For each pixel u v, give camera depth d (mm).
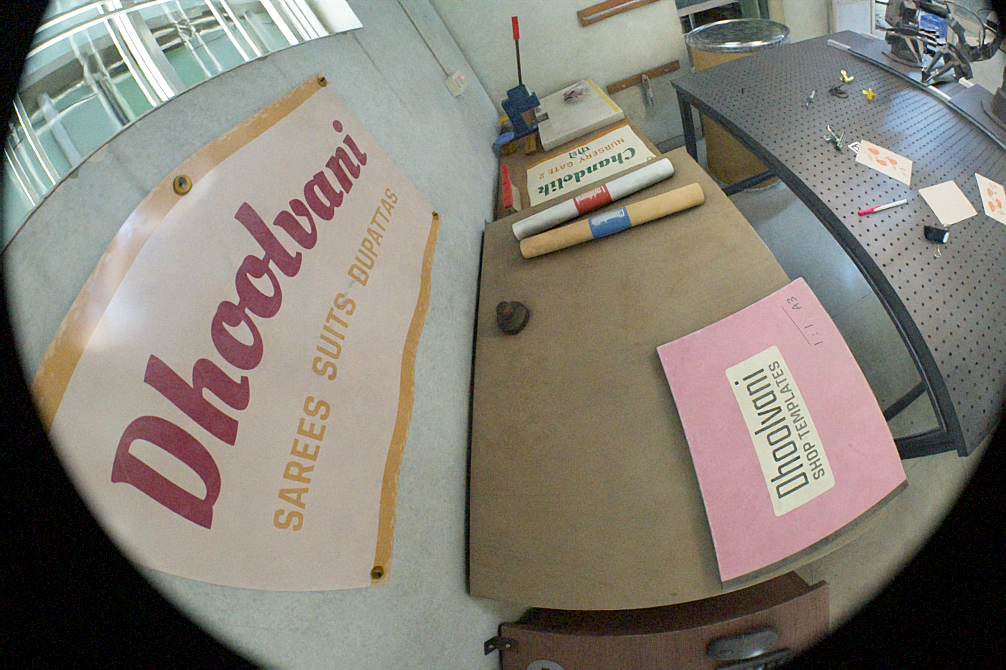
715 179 1609
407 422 351
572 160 1082
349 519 191
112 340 70
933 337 119
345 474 228
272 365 222
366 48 622
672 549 192
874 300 657
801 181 435
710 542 176
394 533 222
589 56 1576
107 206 93
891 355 480
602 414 391
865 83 444
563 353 502
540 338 547
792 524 126
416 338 465
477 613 201
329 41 487
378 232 478
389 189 545
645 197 672
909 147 276
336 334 325
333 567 130
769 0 1255
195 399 125
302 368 254
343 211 416
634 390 395
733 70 820
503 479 369
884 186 296
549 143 1204
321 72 449
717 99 749
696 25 3110
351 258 393
